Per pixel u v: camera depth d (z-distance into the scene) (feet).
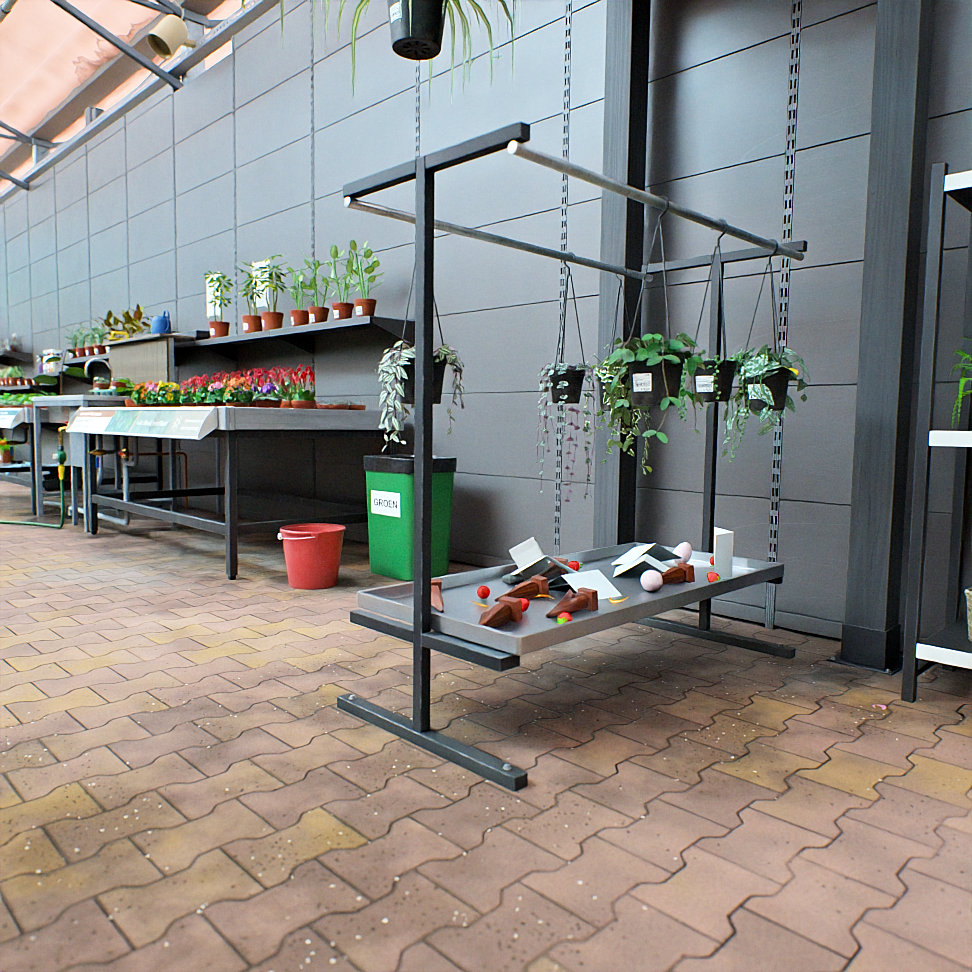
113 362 18.991
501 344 12.006
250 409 11.336
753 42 8.929
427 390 5.513
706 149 9.410
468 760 5.303
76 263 25.605
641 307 10.171
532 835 4.487
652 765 5.428
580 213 10.803
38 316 28.835
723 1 9.165
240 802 4.824
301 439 16.248
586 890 3.967
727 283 9.297
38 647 7.982
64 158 25.957
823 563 8.642
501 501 12.167
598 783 5.145
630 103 9.394
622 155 9.490
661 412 10.032
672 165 9.749
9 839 4.368
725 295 9.323
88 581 11.192
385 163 13.824
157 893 3.892
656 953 3.503
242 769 5.278
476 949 3.512
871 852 4.358
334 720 6.158
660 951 3.516
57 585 10.901
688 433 9.767
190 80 19.813
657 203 5.871
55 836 4.405
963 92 7.474
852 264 8.272
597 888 3.985
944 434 6.434
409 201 13.406
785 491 8.908
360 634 8.631
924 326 6.514
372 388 14.408
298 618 9.285
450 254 12.732
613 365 6.222
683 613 9.793
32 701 6.476
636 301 9.760
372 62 13.950
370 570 12.125
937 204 6.403
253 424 11.382
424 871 4.114
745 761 5.513
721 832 4.549
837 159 8.331
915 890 4.006
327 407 13.273
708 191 9.414
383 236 13.965
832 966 3.434
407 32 7.228
